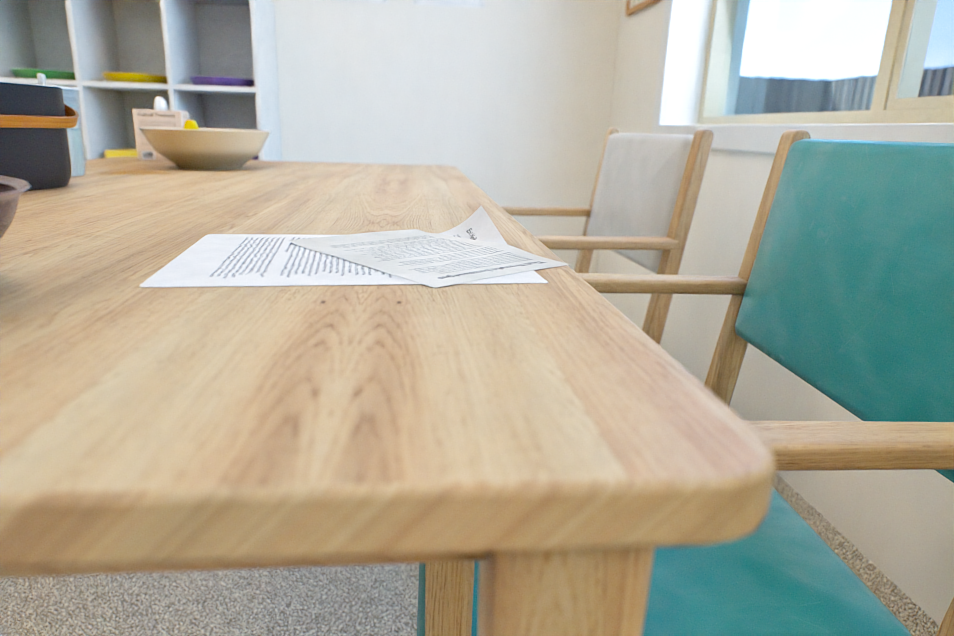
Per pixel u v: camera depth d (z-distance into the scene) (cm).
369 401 26.0
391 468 21.0
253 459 21.3
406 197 101.4
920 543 111.6
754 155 165.6
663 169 136.1
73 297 39.5
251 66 263.1
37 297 39.2
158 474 20.2
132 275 45.4
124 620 116.2
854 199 72.2
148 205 82.1
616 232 156.8
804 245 79.8
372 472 20.7
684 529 21.2
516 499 20.2
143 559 19.6
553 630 26.3
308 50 265.2
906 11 131.5
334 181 125.4
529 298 42.8
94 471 20.2
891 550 118.3
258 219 73.4
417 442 22.8
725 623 57.7
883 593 119.7
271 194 99.2
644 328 137.8
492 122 280.5
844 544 130.4
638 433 24.0
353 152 278.5
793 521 73.5
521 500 20.2
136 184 107.3
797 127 144.3
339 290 43.3
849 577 64.5
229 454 21.5
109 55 249.4
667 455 22.5
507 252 57.3
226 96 265.4
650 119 237.3
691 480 21.0
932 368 58.0
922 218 62.0
